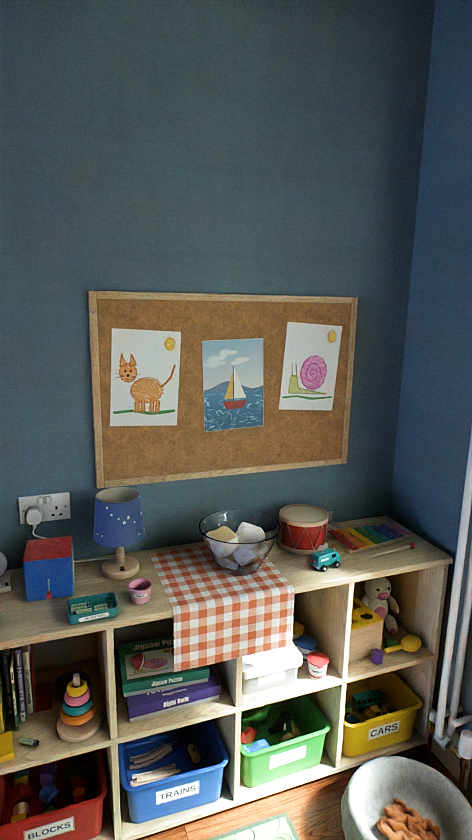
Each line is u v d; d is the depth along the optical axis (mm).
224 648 1474
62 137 1411
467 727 1753
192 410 1692
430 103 1741
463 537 1574
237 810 1666
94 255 1503
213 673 1620
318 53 1599
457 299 1680
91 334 1528
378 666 1740
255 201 1630
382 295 1861
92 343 1535
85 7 1366
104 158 1458
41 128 1390
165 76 1466
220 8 1478
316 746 1732
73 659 1721
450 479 1758
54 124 1398
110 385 1584
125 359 1581
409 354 1917
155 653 1638
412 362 1904
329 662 1751
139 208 1517
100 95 1421
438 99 1706
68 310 1510
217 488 1799
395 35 1671
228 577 1566
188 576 1568
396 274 1862
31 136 1386
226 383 1710
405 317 1914
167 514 1756
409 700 1901
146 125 1476
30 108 1372
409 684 1940
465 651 1688
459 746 1671
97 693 1597
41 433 1558
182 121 1507
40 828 1433
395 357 1937
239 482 1824
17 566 1619
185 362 1650
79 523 1657
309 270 1743
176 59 1467
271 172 1628
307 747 1716
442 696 1701
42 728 1463
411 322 1896
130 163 1483
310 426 1858
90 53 1392
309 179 1675
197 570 1604
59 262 1475
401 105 1730
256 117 1577
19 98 1358
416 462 1916
